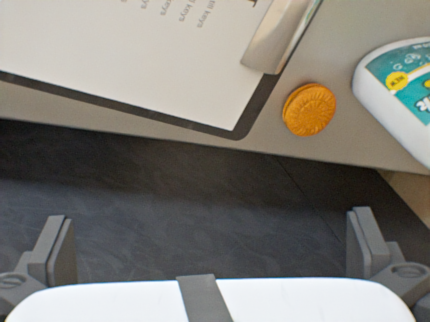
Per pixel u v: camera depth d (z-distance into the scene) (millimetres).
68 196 710
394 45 735
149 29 644
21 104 644
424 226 905
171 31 652
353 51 733
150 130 699
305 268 752
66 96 650
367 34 729
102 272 643
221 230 753
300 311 215
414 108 678
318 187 890
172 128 706
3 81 625
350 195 902
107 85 657
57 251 273
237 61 689
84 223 687
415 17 738
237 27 672
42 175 721
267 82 713
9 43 609
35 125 785
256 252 744
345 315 213
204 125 713
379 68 718
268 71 689
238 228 766
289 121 731
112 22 630
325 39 715
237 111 716
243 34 677
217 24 664
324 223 831
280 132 751
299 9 669
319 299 222
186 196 779
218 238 740
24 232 649
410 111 679
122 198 737
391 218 893
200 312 208
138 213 727
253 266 724
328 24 708
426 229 901
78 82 646
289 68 718
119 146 809
